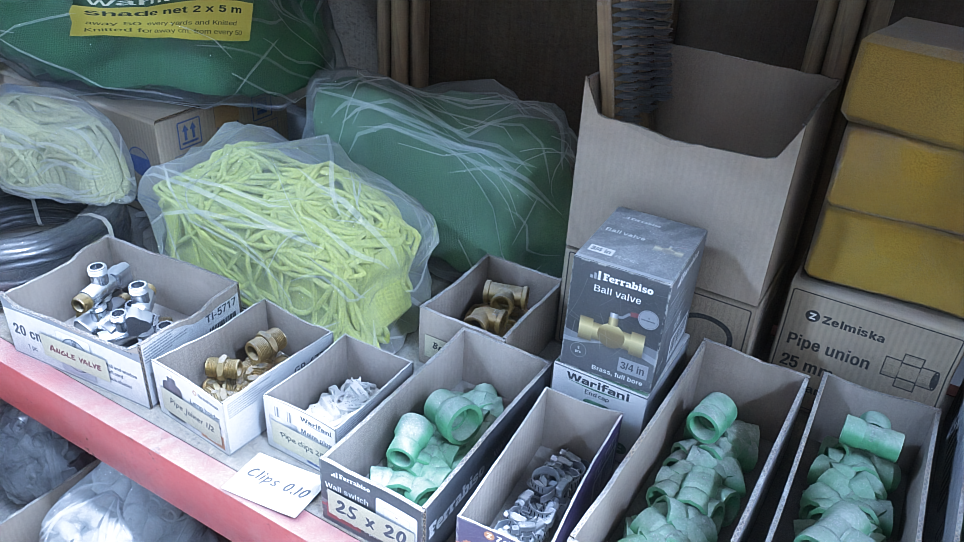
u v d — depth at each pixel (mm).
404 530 685
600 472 750
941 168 738
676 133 980
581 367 796
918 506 683
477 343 881
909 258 787
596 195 875
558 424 813
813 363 876
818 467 775
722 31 1169
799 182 824
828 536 629
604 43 819
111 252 1007
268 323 939
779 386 824
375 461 793
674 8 1166
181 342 869
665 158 815
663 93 913
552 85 1349
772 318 992
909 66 718
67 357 879
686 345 861
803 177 841
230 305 928
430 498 675
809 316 855
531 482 736
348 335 876
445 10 1394
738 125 936
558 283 971
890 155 754
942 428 898
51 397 876
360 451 759
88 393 870
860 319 828
